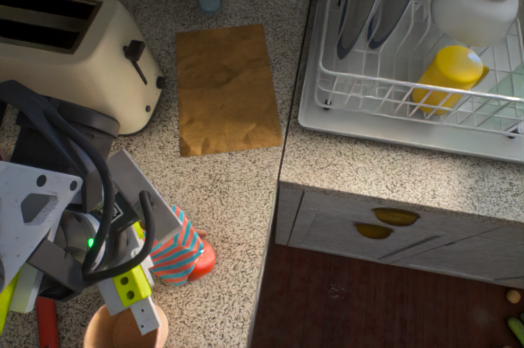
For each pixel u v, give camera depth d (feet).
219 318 1.617
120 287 0.964
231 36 2.307
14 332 1.592
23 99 0.620
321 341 4.240
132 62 1.687
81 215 0.859
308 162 1.941
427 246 2.999
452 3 1.834
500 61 2.221
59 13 1.694
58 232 0.694
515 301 4.336
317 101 1.995
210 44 2.278
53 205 0.611
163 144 1.985
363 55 2.238
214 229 1.786
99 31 1.513
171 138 2.001
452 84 1.711
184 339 1.581
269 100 2.102
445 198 1.857
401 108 2.075
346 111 2.066
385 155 1.959
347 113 2.060
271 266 4.599
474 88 2.135
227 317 1.618
